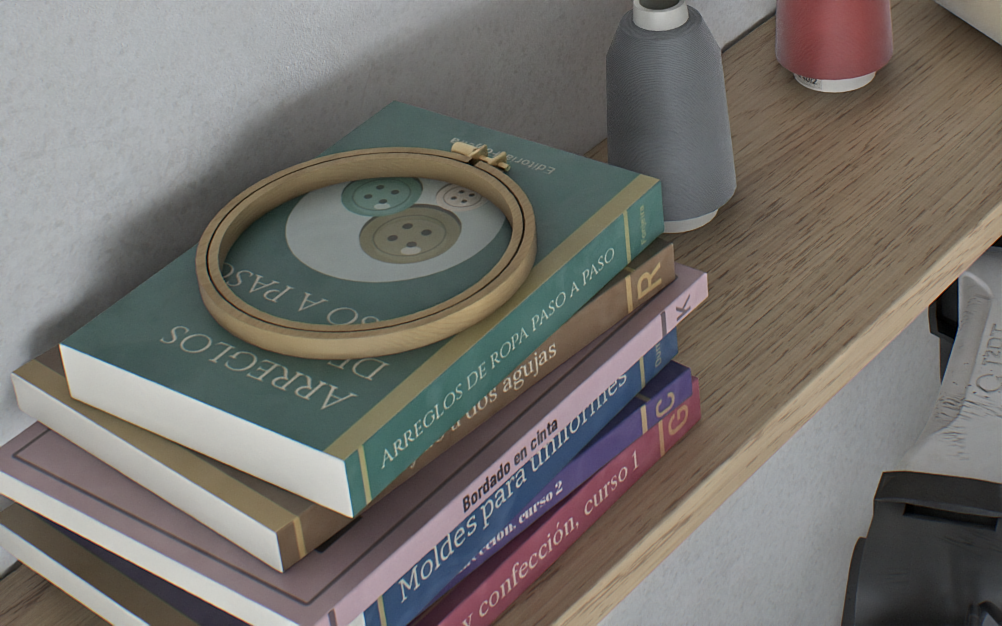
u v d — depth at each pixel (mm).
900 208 1058
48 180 849
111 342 805
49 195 851
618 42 1021
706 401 940
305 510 754
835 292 1002
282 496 761
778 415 931
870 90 1157
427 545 772
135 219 890
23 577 875
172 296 828
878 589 917
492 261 832
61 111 845
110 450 804
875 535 930
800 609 1457
